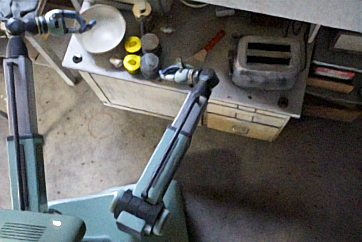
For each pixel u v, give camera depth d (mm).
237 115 2191
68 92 2824
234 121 2309
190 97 1557
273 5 591
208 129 2713
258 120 2185
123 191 1384
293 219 2542
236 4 601
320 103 2510
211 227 2551
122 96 2399
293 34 1945
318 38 2026
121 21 1938
